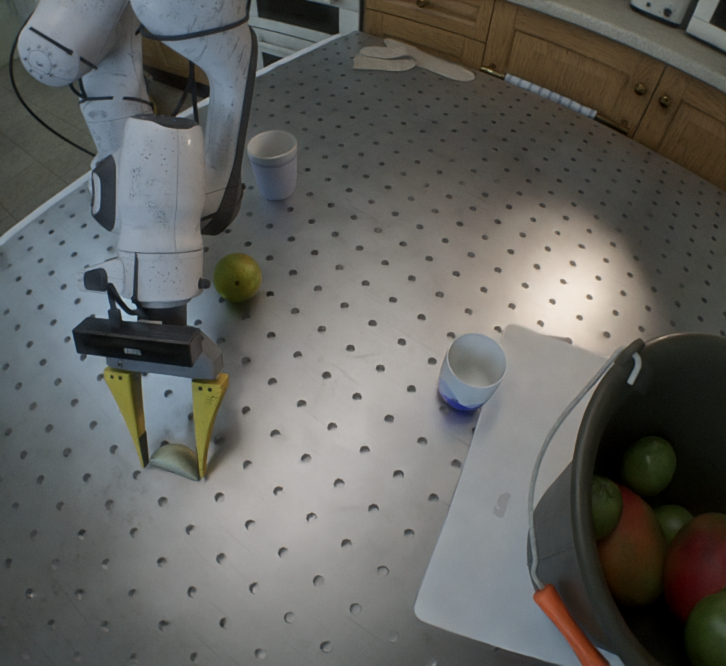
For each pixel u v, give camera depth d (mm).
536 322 643
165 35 337
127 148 361
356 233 727
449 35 1224
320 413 553
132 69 572
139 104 603
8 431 513
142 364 433
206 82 2060
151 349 372
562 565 337
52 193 1816
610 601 234
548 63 1112
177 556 445
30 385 547
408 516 486
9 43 2714
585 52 1024
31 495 463
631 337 635
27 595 399
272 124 905
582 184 840
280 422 544
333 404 561
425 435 542
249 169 815
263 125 903
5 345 580
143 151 356
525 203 792
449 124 930
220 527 468
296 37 1540
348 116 930
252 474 506
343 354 602
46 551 428
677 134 1018
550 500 412
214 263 682
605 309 663
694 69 861
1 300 627
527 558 449
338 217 747
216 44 362
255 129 894
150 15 317
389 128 908
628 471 429
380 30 1343
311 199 770
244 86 424
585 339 630
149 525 461
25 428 512
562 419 359
